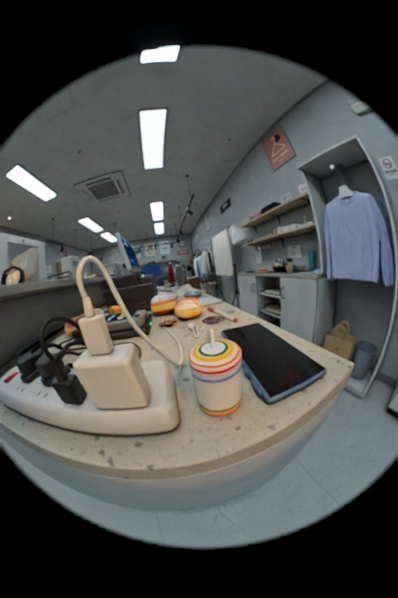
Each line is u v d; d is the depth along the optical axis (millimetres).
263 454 76
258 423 81
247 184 1977
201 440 73
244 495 231
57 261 3306
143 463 51
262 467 94
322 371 102
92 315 69
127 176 1843
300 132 674
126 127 790
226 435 76
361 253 571
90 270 5853
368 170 327
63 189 1348
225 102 618
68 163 891
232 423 86
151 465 50
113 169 1520
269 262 2027
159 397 87
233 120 920
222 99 573
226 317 326
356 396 539
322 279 962
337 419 472
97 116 427
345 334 776
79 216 2520
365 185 437
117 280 444
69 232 3074
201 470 58
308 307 1086
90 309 69
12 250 1288
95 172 1397
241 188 2173
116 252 6240
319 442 392
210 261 3992
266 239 1721
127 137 969
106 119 535
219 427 84
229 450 62
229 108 713
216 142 1383
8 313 149
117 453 54
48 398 60
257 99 501
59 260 3420
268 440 68
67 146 599
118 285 447
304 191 986
